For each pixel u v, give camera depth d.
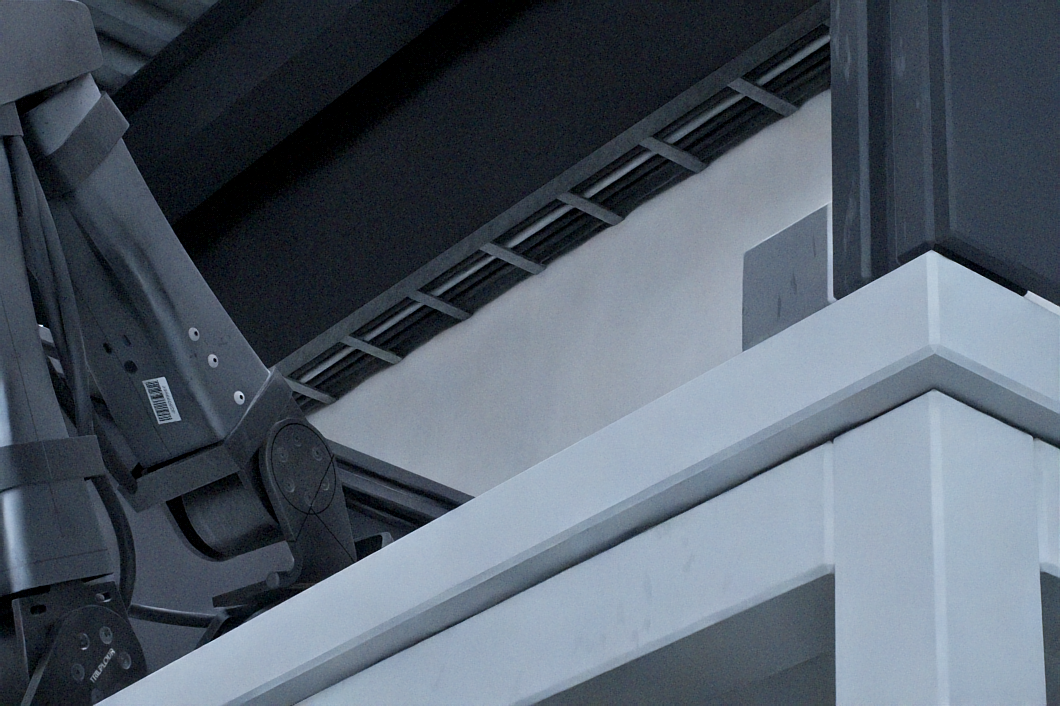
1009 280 0.545
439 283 6.572
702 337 5.842
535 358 6.371
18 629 1.052
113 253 1.163
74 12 1.164
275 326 7.556
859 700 0.520
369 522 1.856
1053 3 0.586
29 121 1.141
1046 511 0.543
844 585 0.536
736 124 5.919
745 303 0.581
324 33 7.017
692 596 0.575
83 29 1.166
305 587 1.219
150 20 7.810
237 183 8.099
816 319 0.557
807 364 0.554
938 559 0.517
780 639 0.574
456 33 7.275
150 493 1.200
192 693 0.722
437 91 7.249
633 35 6.517
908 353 0.529
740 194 5.912
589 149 6.500
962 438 0.534
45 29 1.147
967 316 0.534
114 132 1.172
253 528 1.200
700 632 0.572
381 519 1.859
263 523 1.195
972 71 0.556
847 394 0.542
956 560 0.519
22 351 1.089
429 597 0.641
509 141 6.833
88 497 1.097
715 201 5.982
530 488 0.622
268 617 0.702
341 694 0.678
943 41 0.555
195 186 7.690
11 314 1.090
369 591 0.665
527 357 6.402
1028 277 0.544
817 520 0.550
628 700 0.607
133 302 1.172
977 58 0.559
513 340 6.481
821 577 0.546
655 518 0.594
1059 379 0.546
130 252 1.164
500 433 6.383
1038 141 0.562
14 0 1.136
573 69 6.696
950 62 0.552
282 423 1.203
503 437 6.366
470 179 6.931
